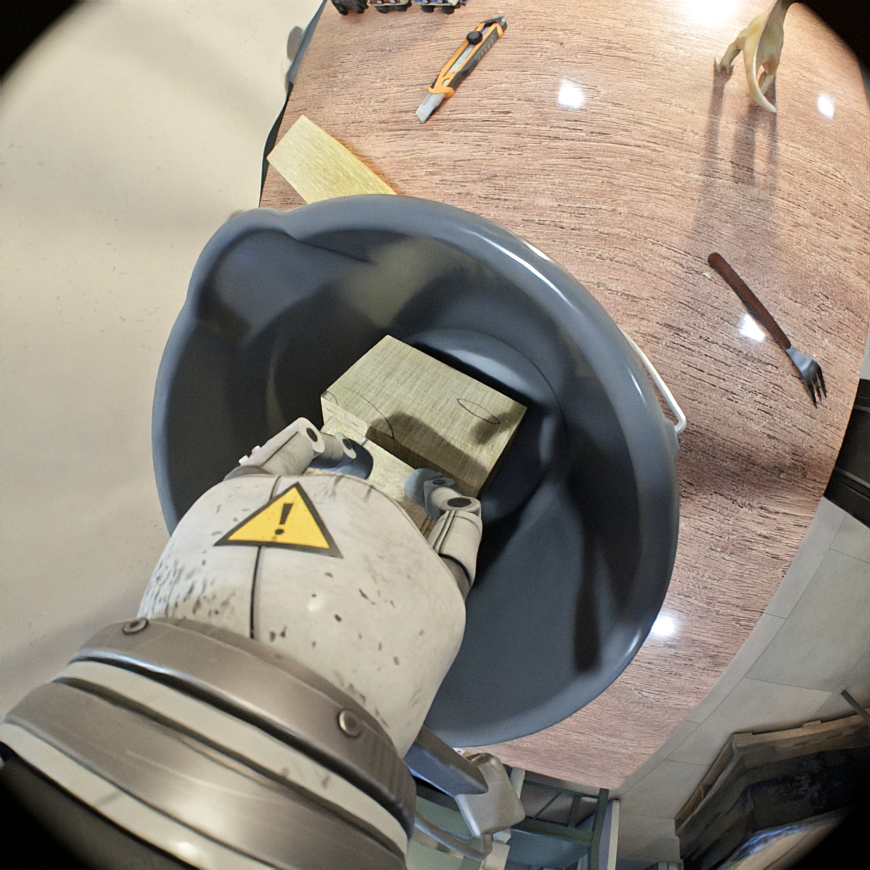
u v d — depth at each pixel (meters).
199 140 0.326
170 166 0.305
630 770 0.423
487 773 0.087
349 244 0.182
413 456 0.288
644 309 0.327
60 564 0.301
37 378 0.249
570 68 0.289
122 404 0.361
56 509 0.298
